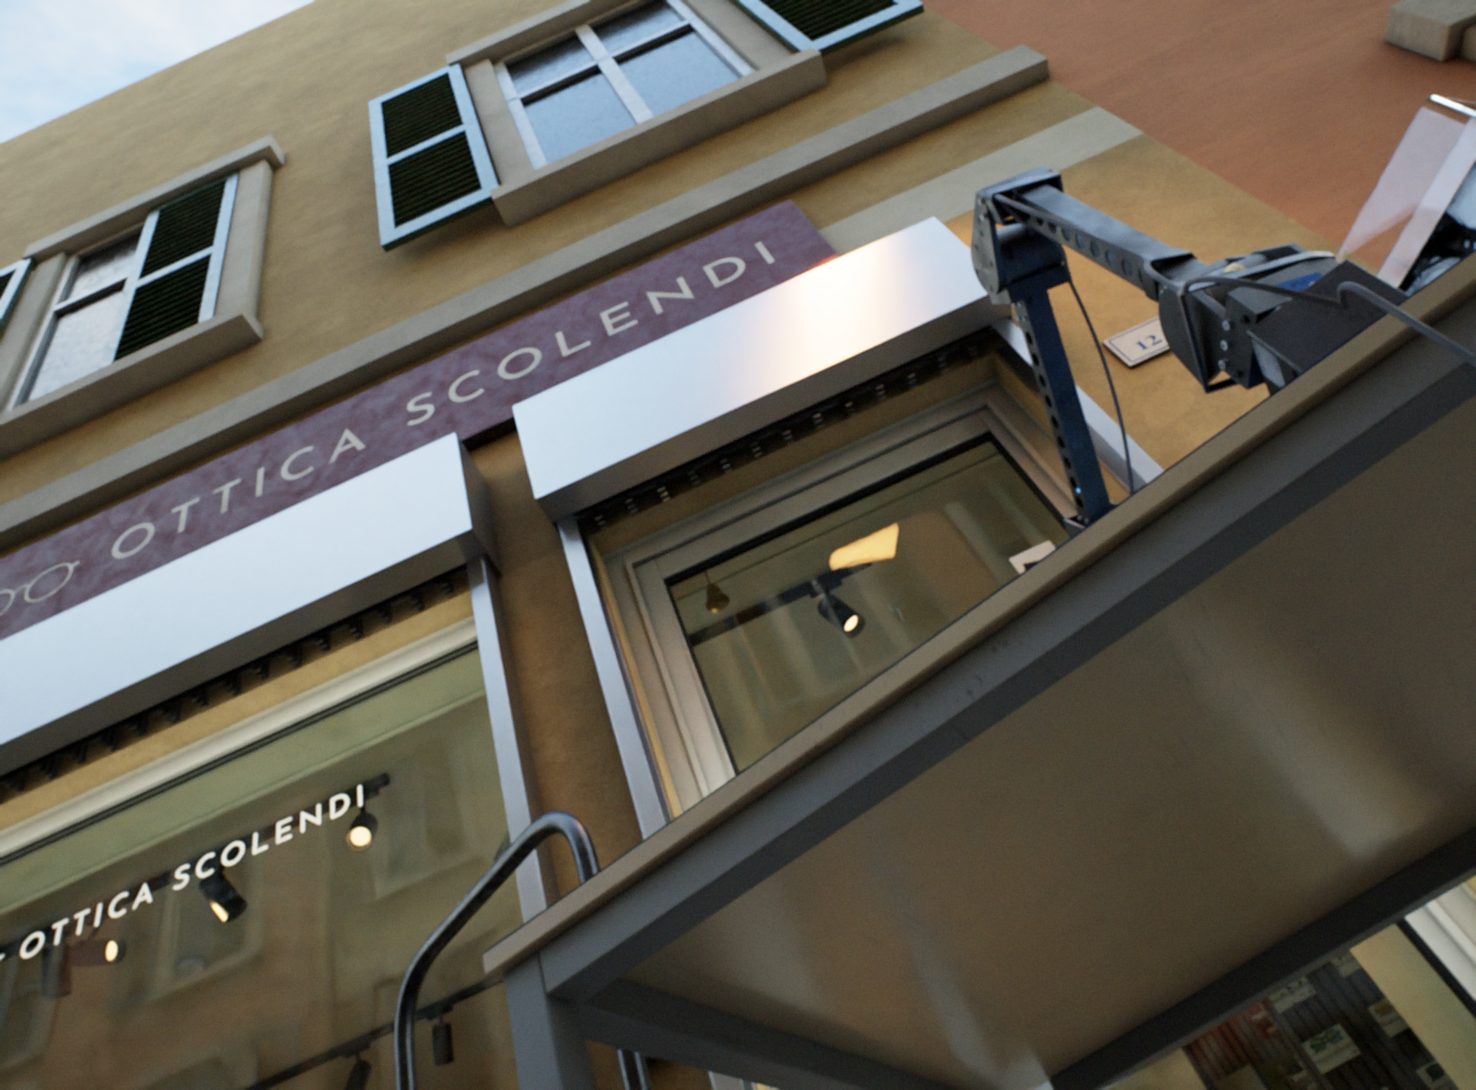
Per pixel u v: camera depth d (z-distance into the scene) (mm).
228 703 2558
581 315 3216
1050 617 704
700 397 2524
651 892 774
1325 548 786
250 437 3424
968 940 1047
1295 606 827
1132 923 1155
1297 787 1056
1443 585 880
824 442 2607
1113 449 2241
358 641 2560
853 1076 1114
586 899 794
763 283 3029
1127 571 689
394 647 2607
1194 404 2268
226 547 2701
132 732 2582
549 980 785
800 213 3243
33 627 2720
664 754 2173
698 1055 933
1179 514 689
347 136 5259
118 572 3014
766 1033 1019
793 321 2627
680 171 3814
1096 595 693
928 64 3815
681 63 4523
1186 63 3274
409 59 5869
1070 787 904
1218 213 2702
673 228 3412
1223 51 3258
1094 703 826
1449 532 827
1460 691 1029
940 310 2477
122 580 2979
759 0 4519
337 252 4266
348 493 2700
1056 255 1171
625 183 3884
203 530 3030
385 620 2539
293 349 3774
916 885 934
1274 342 718
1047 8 3845
